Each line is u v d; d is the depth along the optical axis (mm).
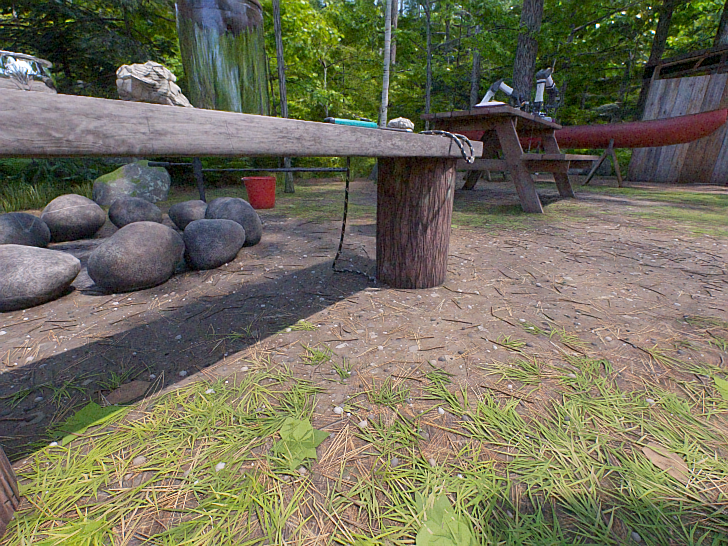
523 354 661
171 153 328
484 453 437
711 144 5156
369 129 568
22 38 3624
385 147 615
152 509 365
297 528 347
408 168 878
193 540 334
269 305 882
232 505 368
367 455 435
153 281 989
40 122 248
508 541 333
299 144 453
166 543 330
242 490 387
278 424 483
